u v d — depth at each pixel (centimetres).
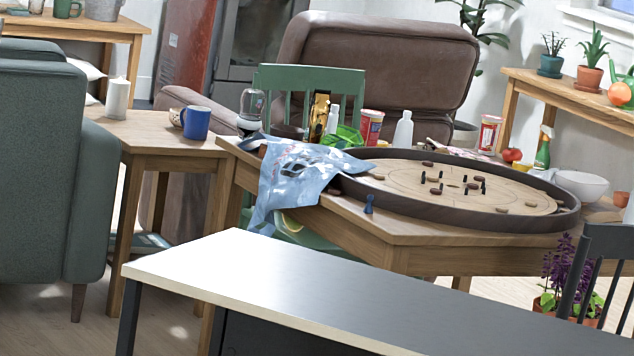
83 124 534.6
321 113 472.6
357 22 563.6
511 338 335.3
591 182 478.3
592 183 478.0
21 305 548.6
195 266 347.7
